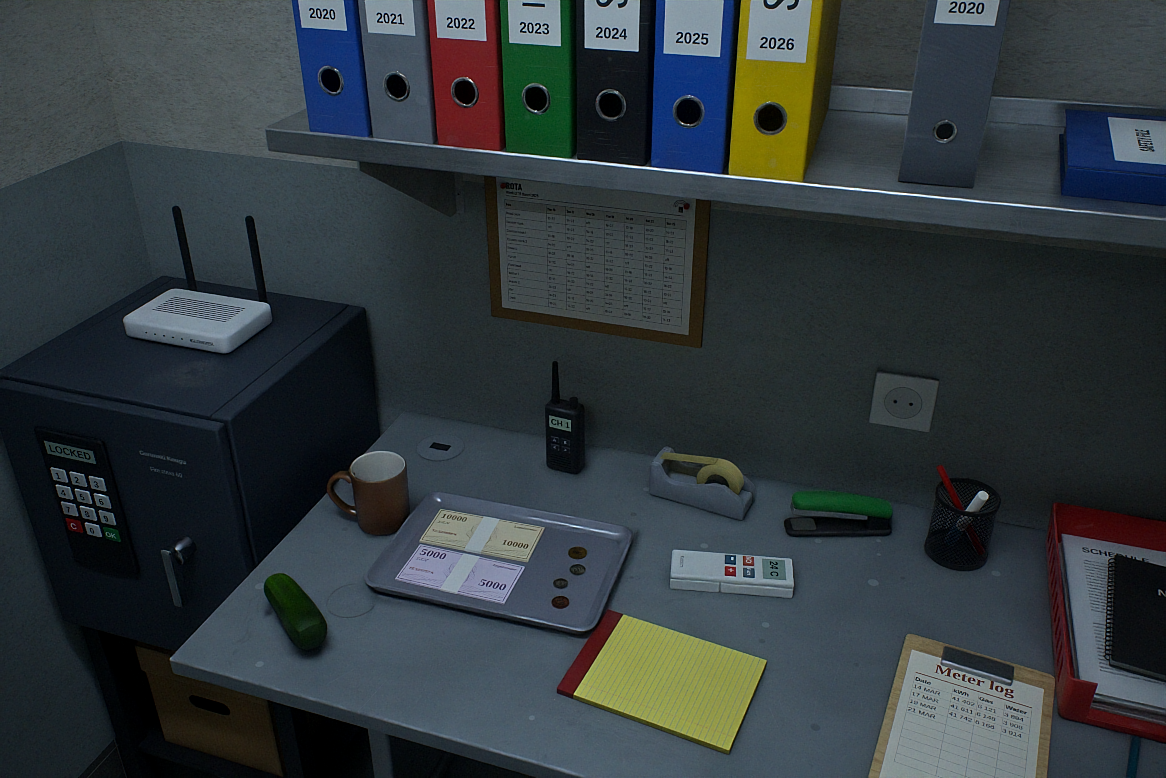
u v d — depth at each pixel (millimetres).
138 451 1448
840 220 1370
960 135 1017
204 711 1822
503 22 1086
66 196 1622
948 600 1351
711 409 1576
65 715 1807
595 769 1122
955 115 1010
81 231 1662
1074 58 1192
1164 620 1262
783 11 989
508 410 1708
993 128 1218
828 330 1450
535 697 1211
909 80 1261
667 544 1454
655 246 1470
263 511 1505
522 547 1435
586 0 1046
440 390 1737
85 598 1662
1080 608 1297
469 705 1201
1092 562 1373
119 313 1675
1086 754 1138
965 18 967
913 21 1229
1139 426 1368
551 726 1173
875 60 1263
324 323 1640
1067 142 1067
